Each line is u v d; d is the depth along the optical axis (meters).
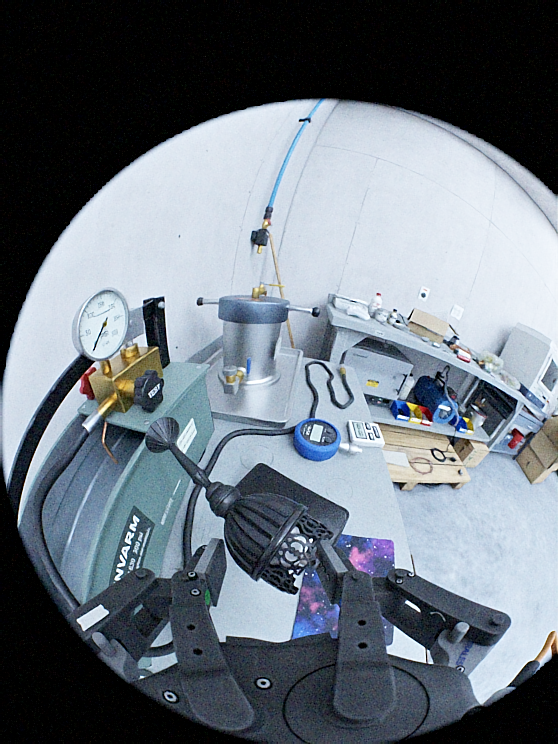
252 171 0.239
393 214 0.851
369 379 1.112
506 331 1.412
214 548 0.075
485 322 1.396
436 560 0.800
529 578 0.585
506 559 0.769
